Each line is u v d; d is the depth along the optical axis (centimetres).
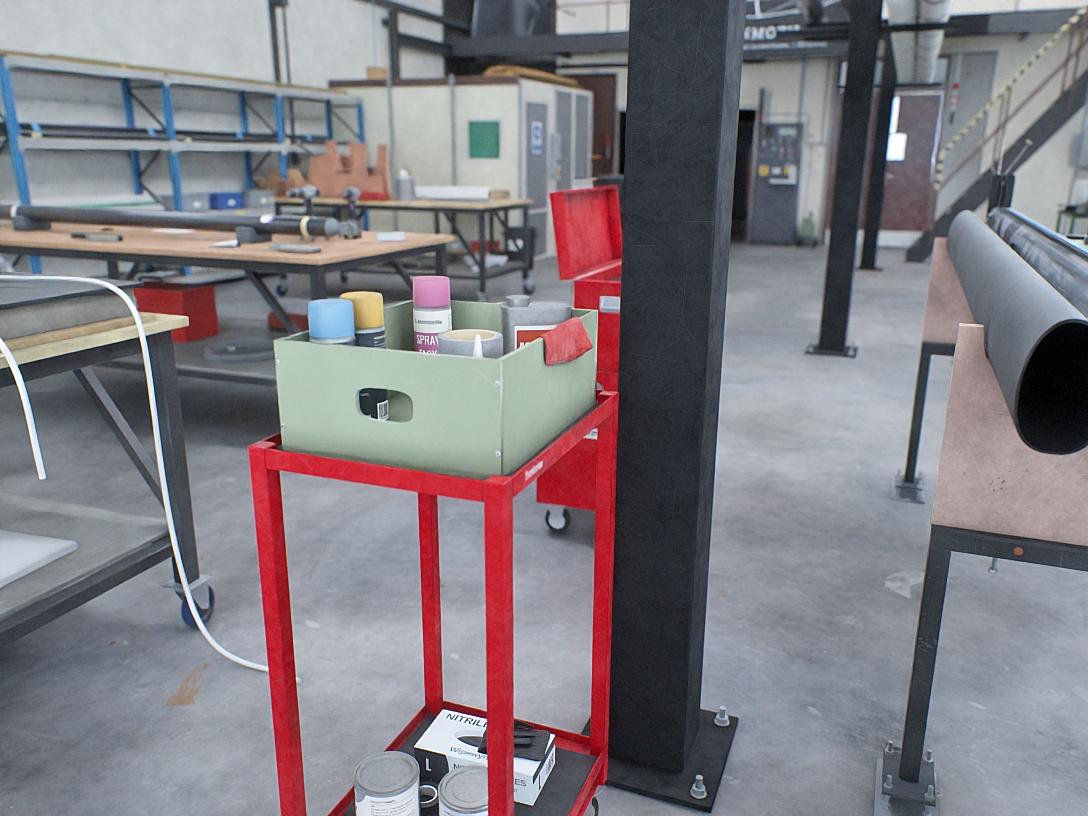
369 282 961.3
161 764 203.7
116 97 853.7
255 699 227.6
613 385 298.7
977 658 248.8
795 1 911.2
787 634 260.0
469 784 148.7
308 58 1111.4
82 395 508.5
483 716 187.3
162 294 462.6
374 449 123.5
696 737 211.4
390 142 1133.7
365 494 364.1
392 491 367.5
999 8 1217.1
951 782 199.8
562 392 137.7
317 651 249.5
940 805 192.7
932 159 1305.5
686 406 175.9
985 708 226.5
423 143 1123.4
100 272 857.4
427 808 159.3
